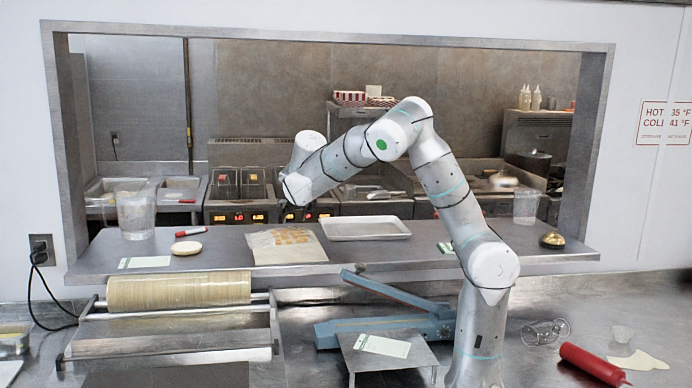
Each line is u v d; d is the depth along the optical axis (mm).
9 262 1641
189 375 1237
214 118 3689
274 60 3661
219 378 1229
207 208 2991
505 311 1305
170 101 3605
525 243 1939
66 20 1486
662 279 2111
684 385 1434
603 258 2054
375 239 1918
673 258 2117
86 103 3410
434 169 1258
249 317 1446
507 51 3956
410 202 3214
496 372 1341
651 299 1966
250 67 3643
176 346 1347
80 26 1496
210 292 1499
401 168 3837
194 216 3027
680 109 1938
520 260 1810
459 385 1354
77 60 3241
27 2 1465
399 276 1908
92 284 1557
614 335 1692
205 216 3013
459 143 4080
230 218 3041
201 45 3547
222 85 3640
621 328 1739
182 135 3679
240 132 3748
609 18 1796
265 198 3249
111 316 1465
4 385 1322
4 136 1544
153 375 1233
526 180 3656
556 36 1778
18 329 1527
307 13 1610
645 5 1808
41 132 1559
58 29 1488
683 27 1852
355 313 1785
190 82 3596
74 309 1699
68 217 1628
